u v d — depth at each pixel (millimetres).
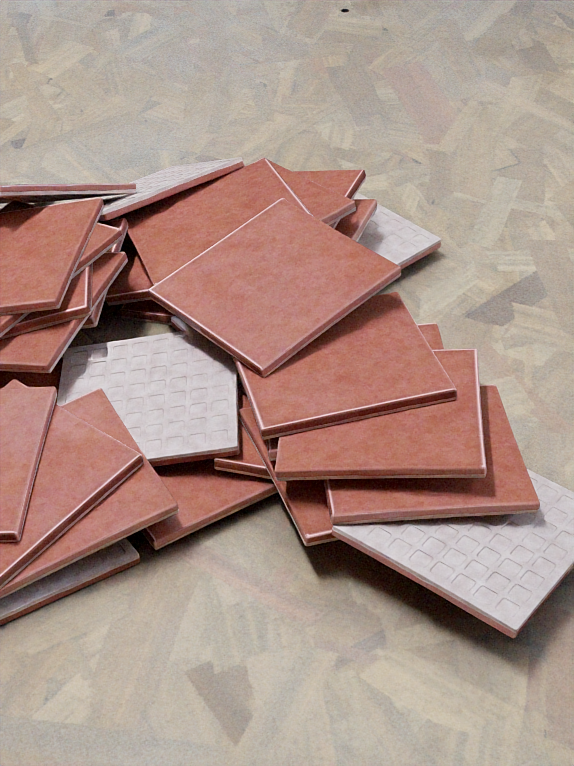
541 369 1051
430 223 1201
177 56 1441
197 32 1480
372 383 934
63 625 876
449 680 837
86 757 803
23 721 822
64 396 1003
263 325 974
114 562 903
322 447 897
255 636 866
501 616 825
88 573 897
